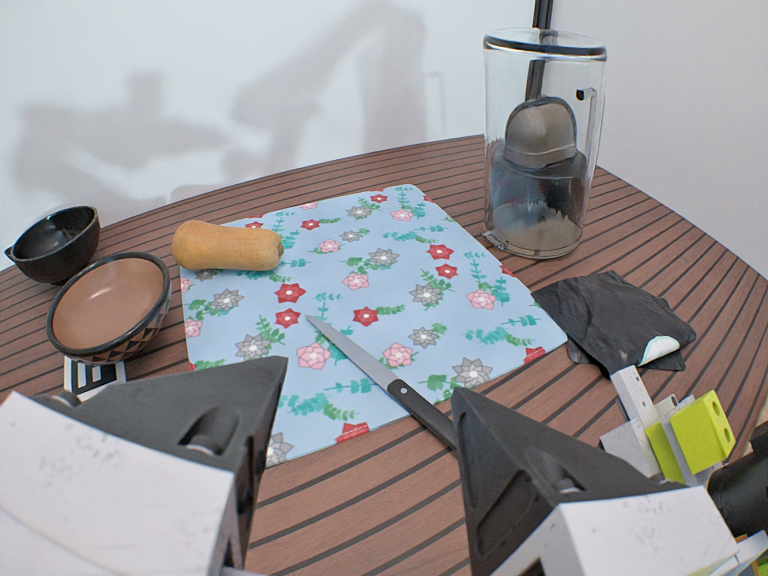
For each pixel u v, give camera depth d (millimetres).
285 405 315
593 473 70
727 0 362
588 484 65
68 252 372
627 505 55
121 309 358
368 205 567
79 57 361
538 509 60
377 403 322
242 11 459
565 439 88
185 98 494
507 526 69
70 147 425
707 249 545
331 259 467
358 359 350
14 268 439
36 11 275
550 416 317
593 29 634
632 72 607
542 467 75
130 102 448
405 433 305
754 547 51
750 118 431
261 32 495
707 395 130
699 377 341
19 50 291
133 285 374
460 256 481
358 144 708
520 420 98
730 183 512
